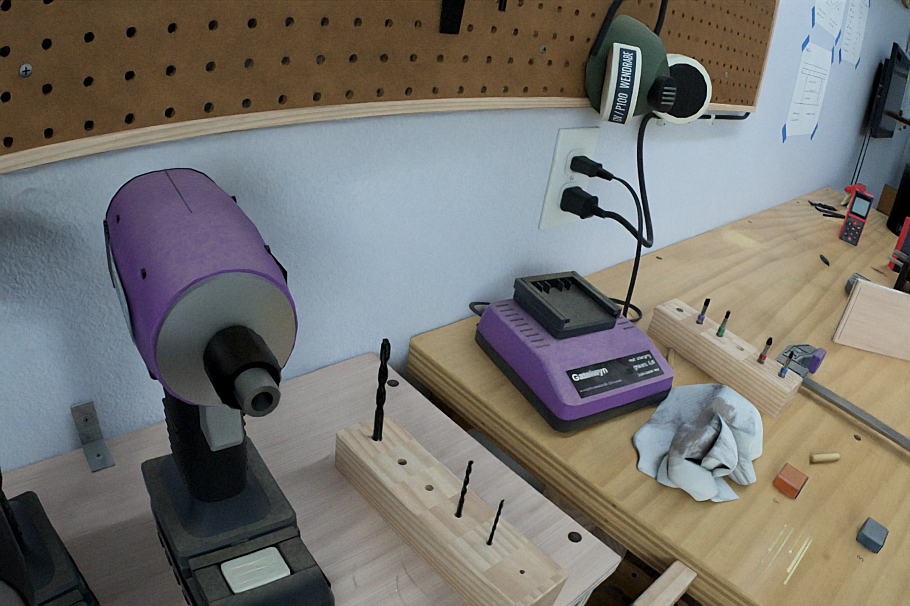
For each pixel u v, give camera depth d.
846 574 0.368
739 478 0.453
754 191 1.110
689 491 0.436
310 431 0.456
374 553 0.366
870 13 1.341
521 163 0.589
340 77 0.386
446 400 0.566
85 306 0.352
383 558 0.363
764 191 1.158
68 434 0.377
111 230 0.224
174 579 0.313
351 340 0.543
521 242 0.648
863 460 0.497
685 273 0.824
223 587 0.254
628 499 0.437
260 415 0.180
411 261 0.549
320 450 0.440
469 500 0.374
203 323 0.185
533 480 0.980
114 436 0.408
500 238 0.621
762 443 0.511
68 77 0.262
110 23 0.265
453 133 0.511
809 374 0.630
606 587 0.955
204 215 0.212
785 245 1.017
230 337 0.186
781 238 1.048
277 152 0.407
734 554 0.391
